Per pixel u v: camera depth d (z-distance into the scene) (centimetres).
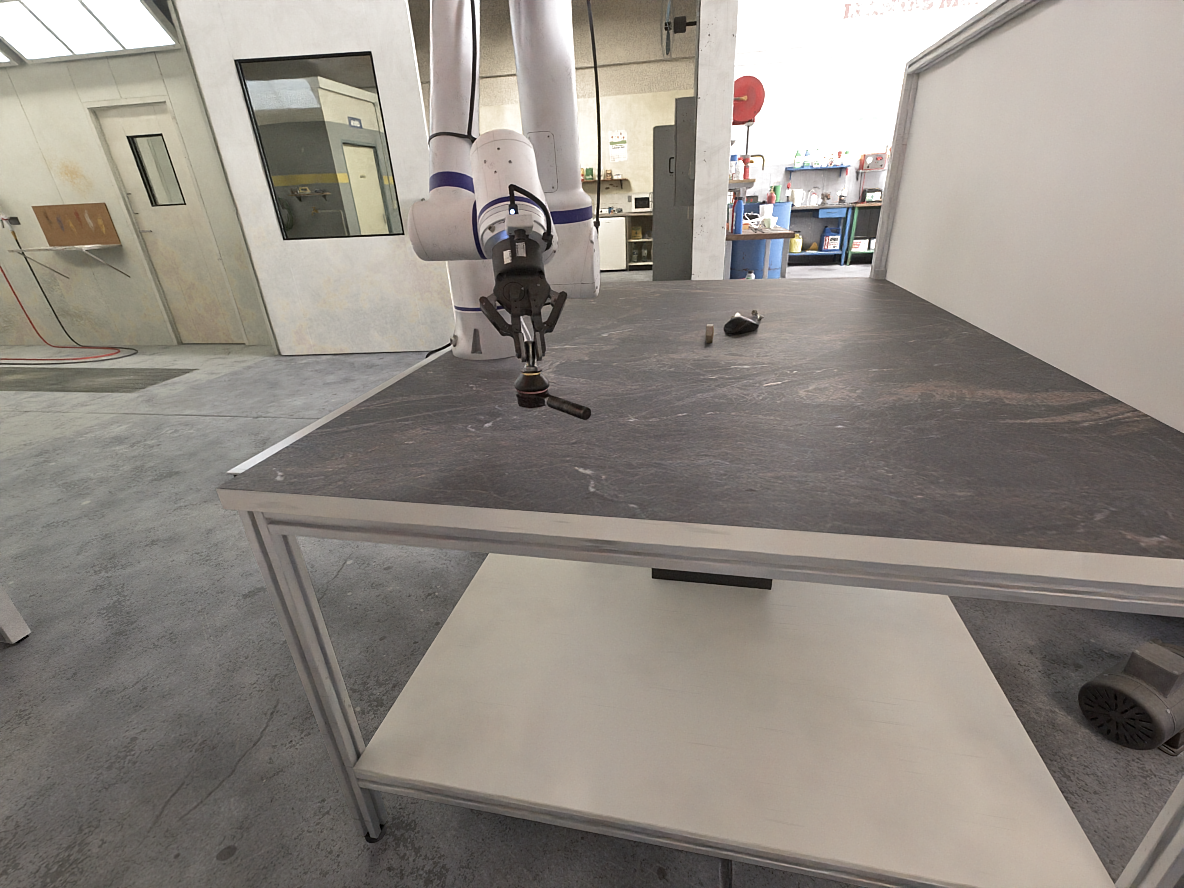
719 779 93.2
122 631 167.8
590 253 117.8
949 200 154.6
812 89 812.9
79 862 108.1
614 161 898.4
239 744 130.1
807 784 91.8
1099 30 96.8
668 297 194.1
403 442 85.2
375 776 97.9
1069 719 126.3
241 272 495.0
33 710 142.2
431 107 94.0
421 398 104.3
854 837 84.1
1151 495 61.6
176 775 123.7
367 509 69.7
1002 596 57.8
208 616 172.1
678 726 102.8
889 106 805.9
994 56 133.5
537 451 79.8
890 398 92.9
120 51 423.9
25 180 493.1
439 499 68.1
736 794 90.8
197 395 385.8
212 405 363.9
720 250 389.2
